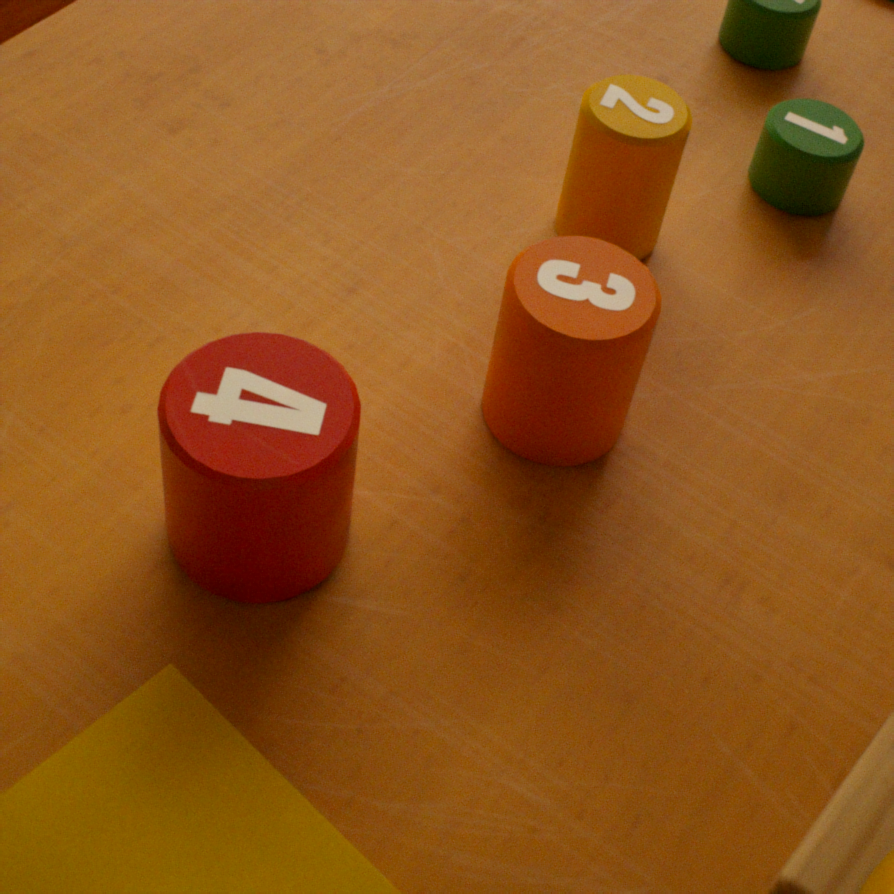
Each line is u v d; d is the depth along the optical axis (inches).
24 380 16.44
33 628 14.28
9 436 15.87
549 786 13.64
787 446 16.82
